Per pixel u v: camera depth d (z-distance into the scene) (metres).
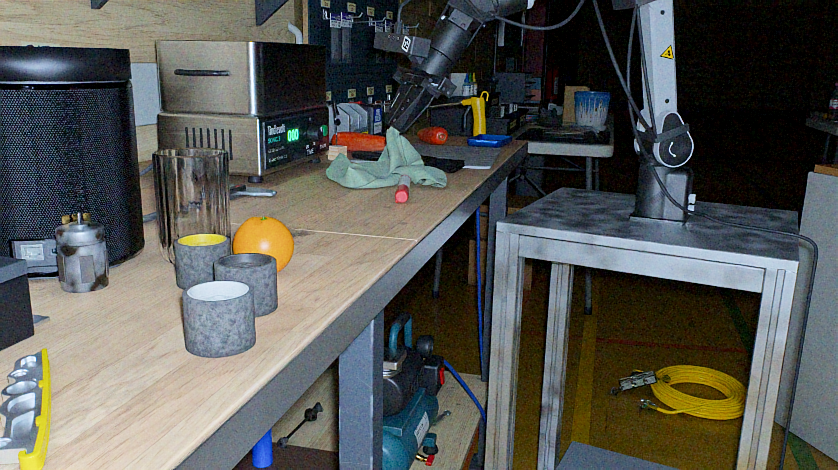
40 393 0.377
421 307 3.031
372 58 2.340
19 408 0.367
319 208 0.887
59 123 0.563
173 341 0.470
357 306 0.566
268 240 0.591
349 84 2.156
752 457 1.045
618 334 2.777
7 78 0.541
